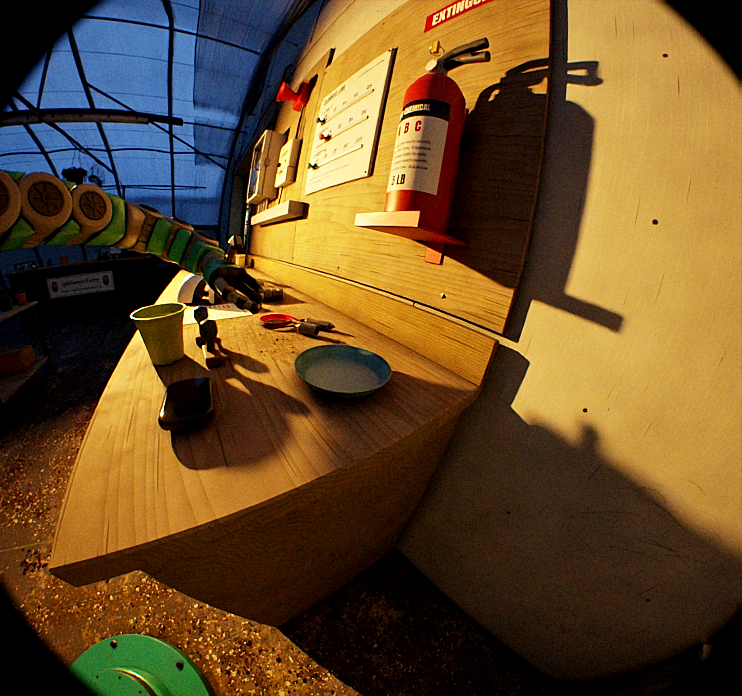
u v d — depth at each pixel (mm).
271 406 262
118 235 225
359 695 259
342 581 541
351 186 596
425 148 273
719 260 108
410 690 279
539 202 285
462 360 413
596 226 230
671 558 138
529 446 365
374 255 573
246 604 231
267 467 183
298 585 326
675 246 151
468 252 387
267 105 1286
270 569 231
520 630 352
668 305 174
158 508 110
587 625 219
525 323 351
